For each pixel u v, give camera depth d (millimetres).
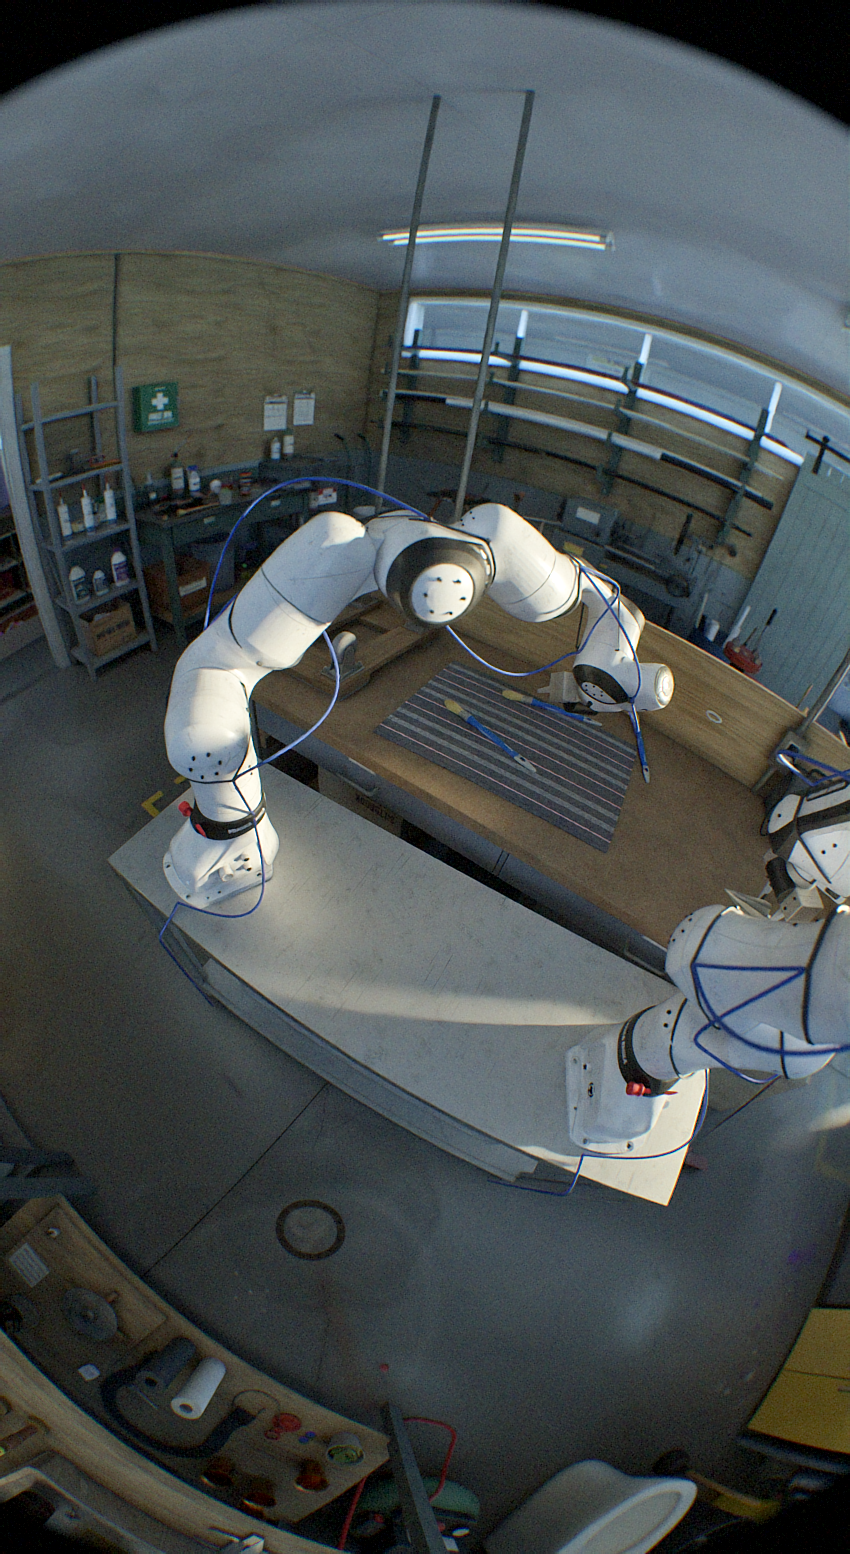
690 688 1029
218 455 2482
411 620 473
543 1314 731
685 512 2412
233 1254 813
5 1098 932
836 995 207
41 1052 1084
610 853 844
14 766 1868
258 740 1338
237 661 560
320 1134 1110
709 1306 645
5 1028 1094
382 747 968
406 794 1007
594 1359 585
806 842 434
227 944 698
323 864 826
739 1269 723
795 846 451
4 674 2382
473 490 3242
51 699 2240
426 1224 949
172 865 772
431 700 1094
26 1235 547
